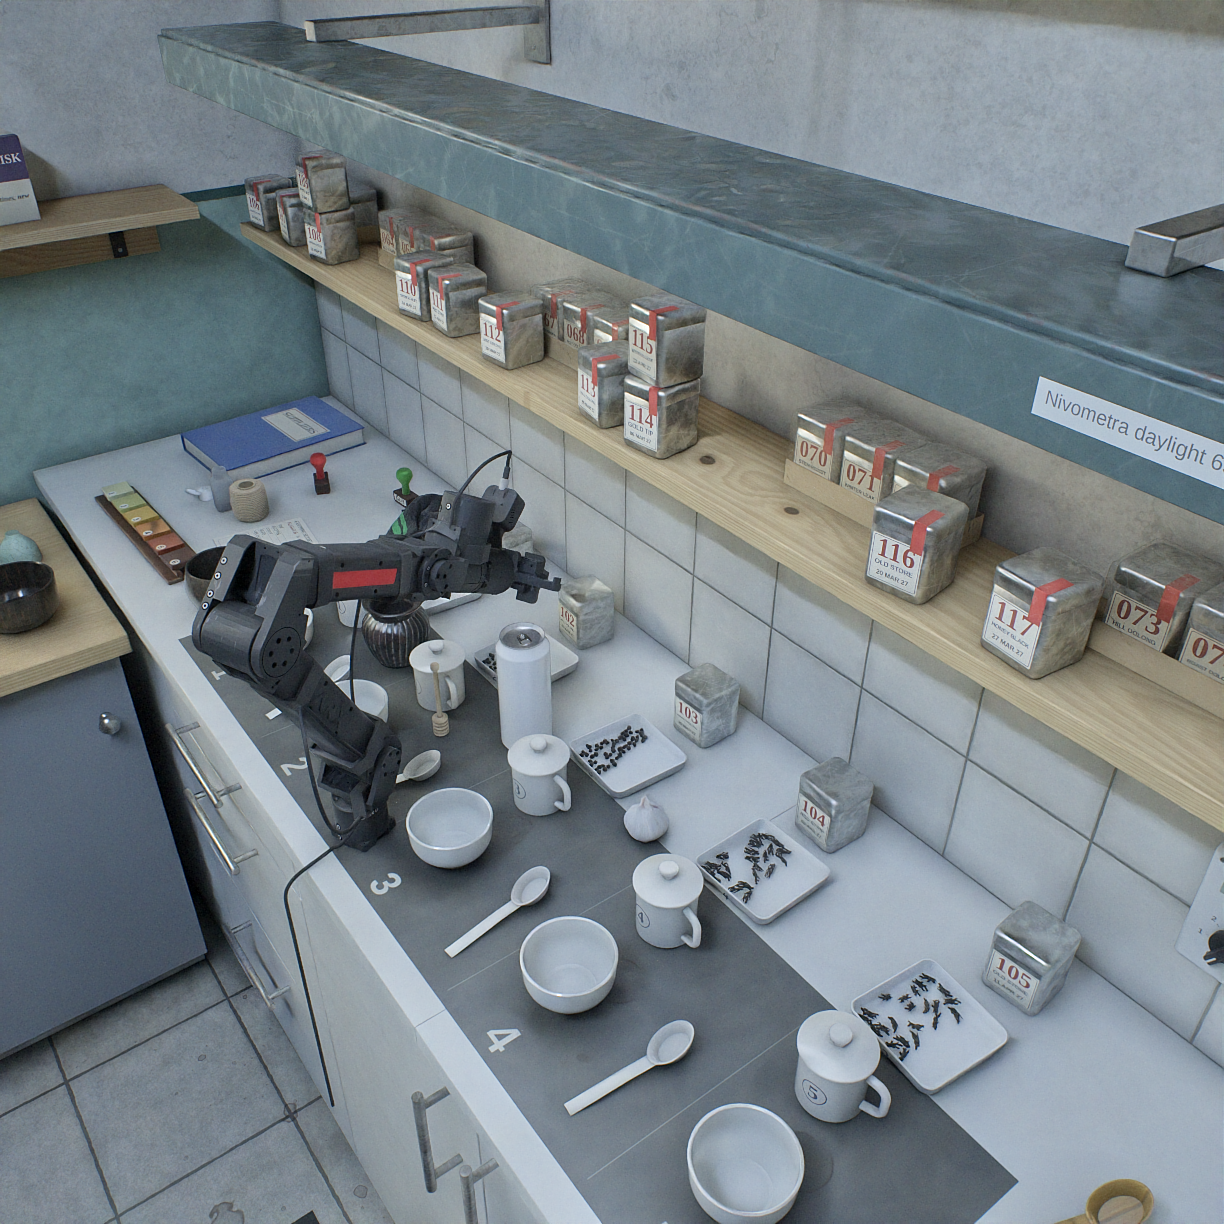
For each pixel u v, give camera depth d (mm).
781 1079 1042
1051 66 875
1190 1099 1028
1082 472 974
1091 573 878
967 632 949
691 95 1205
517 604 1697
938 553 959
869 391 1141
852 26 1011
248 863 1688
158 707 1965
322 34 1218
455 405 1889
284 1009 1893
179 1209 1833
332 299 2164
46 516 2013
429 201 1747
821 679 1343
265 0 1930
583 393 1288
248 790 1375
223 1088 2012
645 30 1229
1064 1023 1094
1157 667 885
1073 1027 1090
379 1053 1371
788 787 1368
